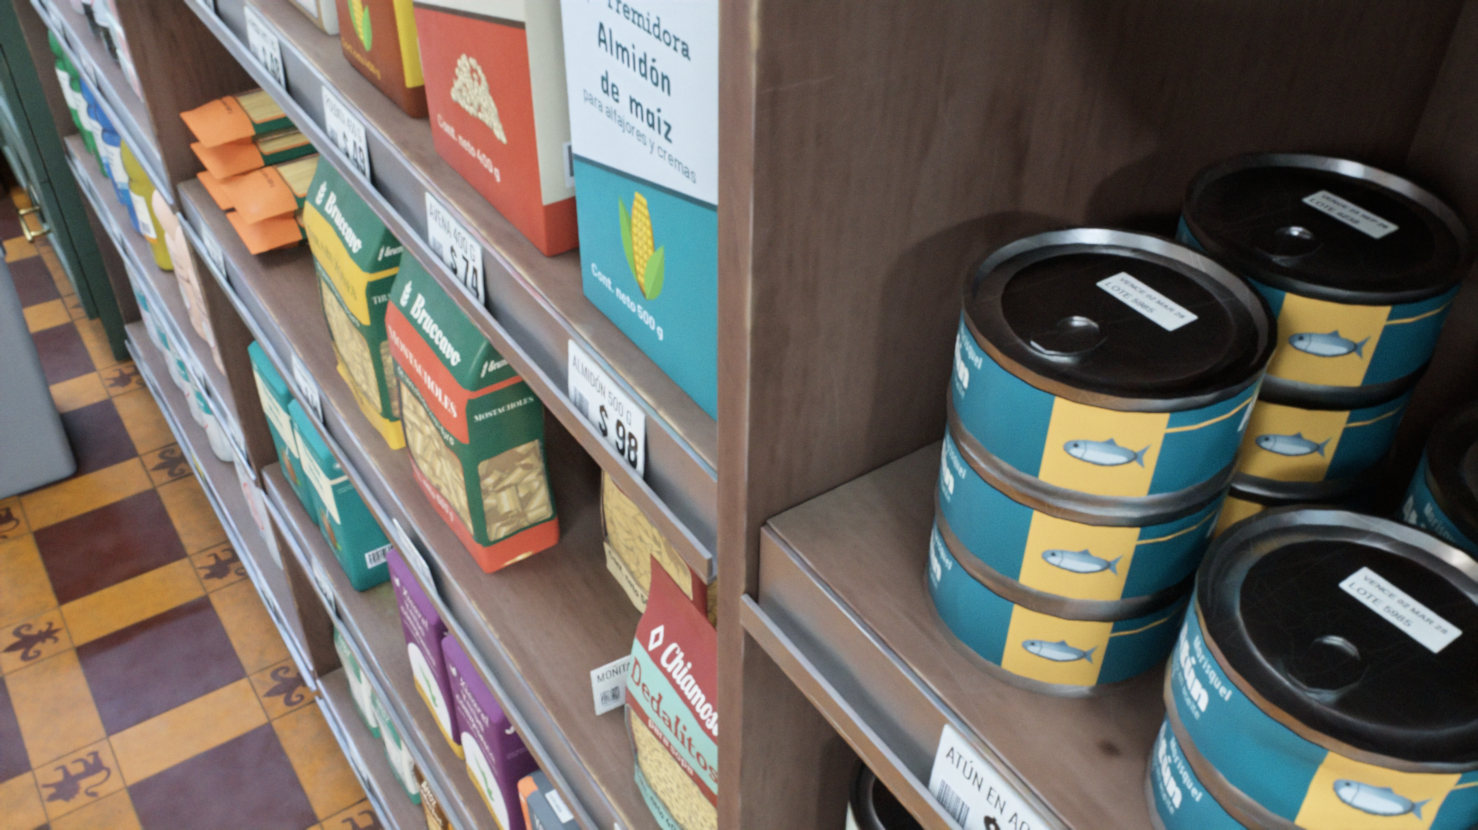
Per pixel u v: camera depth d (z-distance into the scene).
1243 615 0.323
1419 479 0.372
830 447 0.454
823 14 0.348
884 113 0.381
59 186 2.300
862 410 0.453
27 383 2.136
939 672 0.402
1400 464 0.480
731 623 0.491
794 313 0.405
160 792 1.787
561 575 0.900
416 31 0.656
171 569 2.111
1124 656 0.386
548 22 0.518
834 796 0.601
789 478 0.450
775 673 0.514
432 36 0.601
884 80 0.373
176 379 2.270
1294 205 0.405
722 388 0.427
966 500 0.375
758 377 0.412
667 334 0.502
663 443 0.497
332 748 1.847
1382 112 0.547
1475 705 0.303
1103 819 0.362
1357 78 0.521
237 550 2.026
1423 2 0.518
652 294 0.500
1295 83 0.497
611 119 0.476
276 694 1.919
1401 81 0.542
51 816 1.756
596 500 0.959
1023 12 0.391
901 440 0.476
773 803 0.571
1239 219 0.398
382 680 1.328
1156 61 0.441
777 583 0.456
